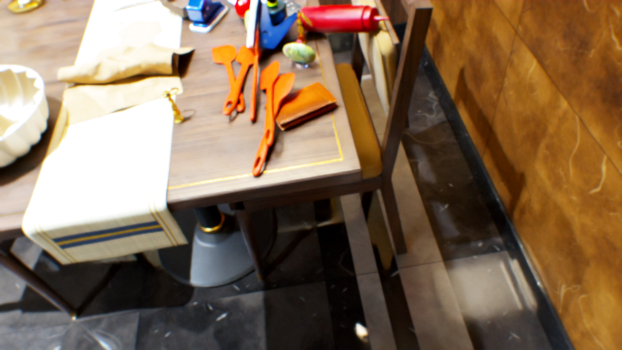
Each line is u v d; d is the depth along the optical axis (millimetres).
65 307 1440
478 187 1649
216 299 1486
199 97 952
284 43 1042
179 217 1683
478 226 1556
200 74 1001
